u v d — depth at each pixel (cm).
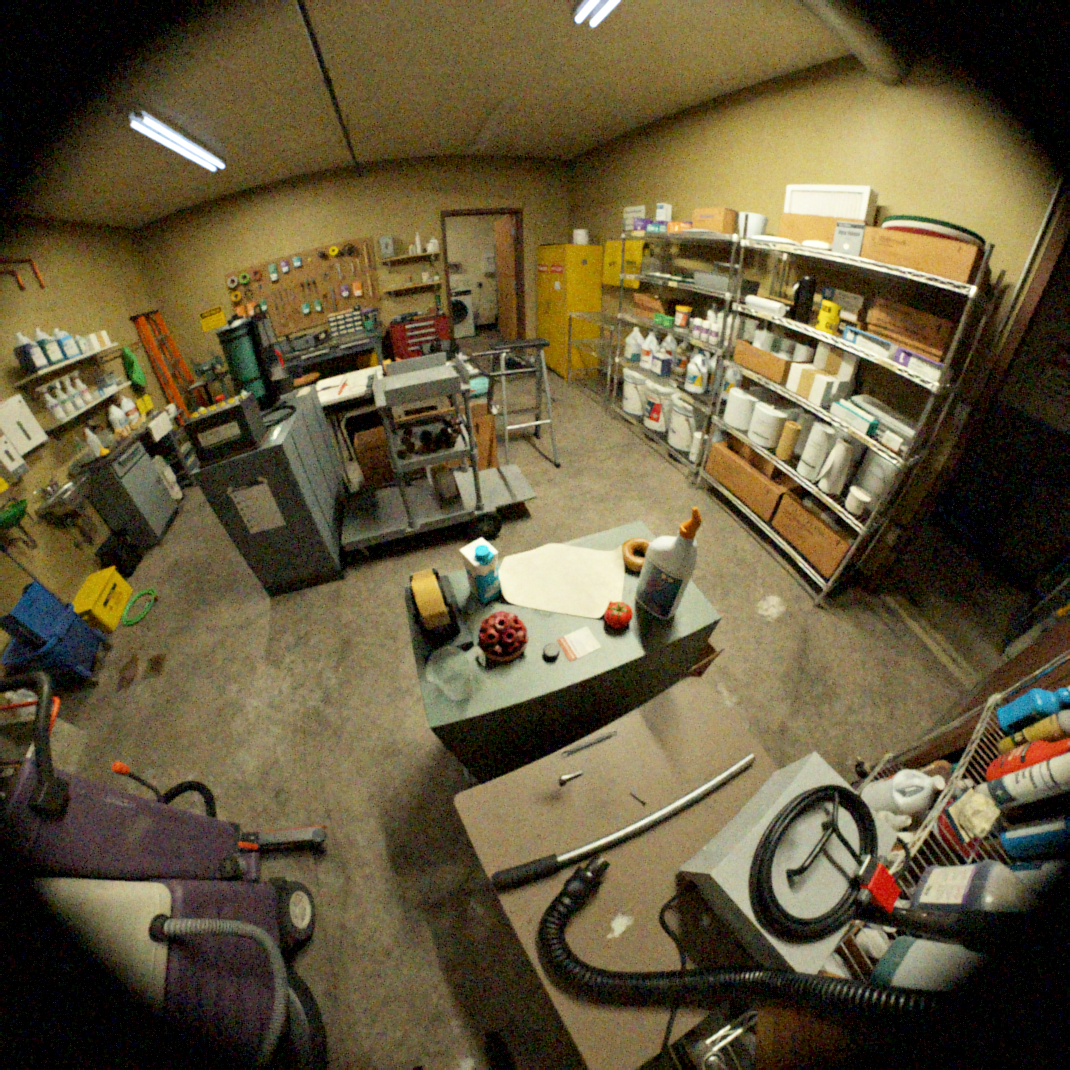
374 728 125.2
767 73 94.2
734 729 64.1
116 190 109.7
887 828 30.3
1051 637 59.7
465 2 66.4
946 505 196.6
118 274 171.4
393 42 84.9
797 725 117.4
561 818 53.2
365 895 73.7
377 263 333.0
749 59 87.5
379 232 310.3
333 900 70.1
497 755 81.0
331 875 76.9
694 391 232.8
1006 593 145.8
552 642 72.5
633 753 62.8
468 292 589.1
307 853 81.2
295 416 154.4
